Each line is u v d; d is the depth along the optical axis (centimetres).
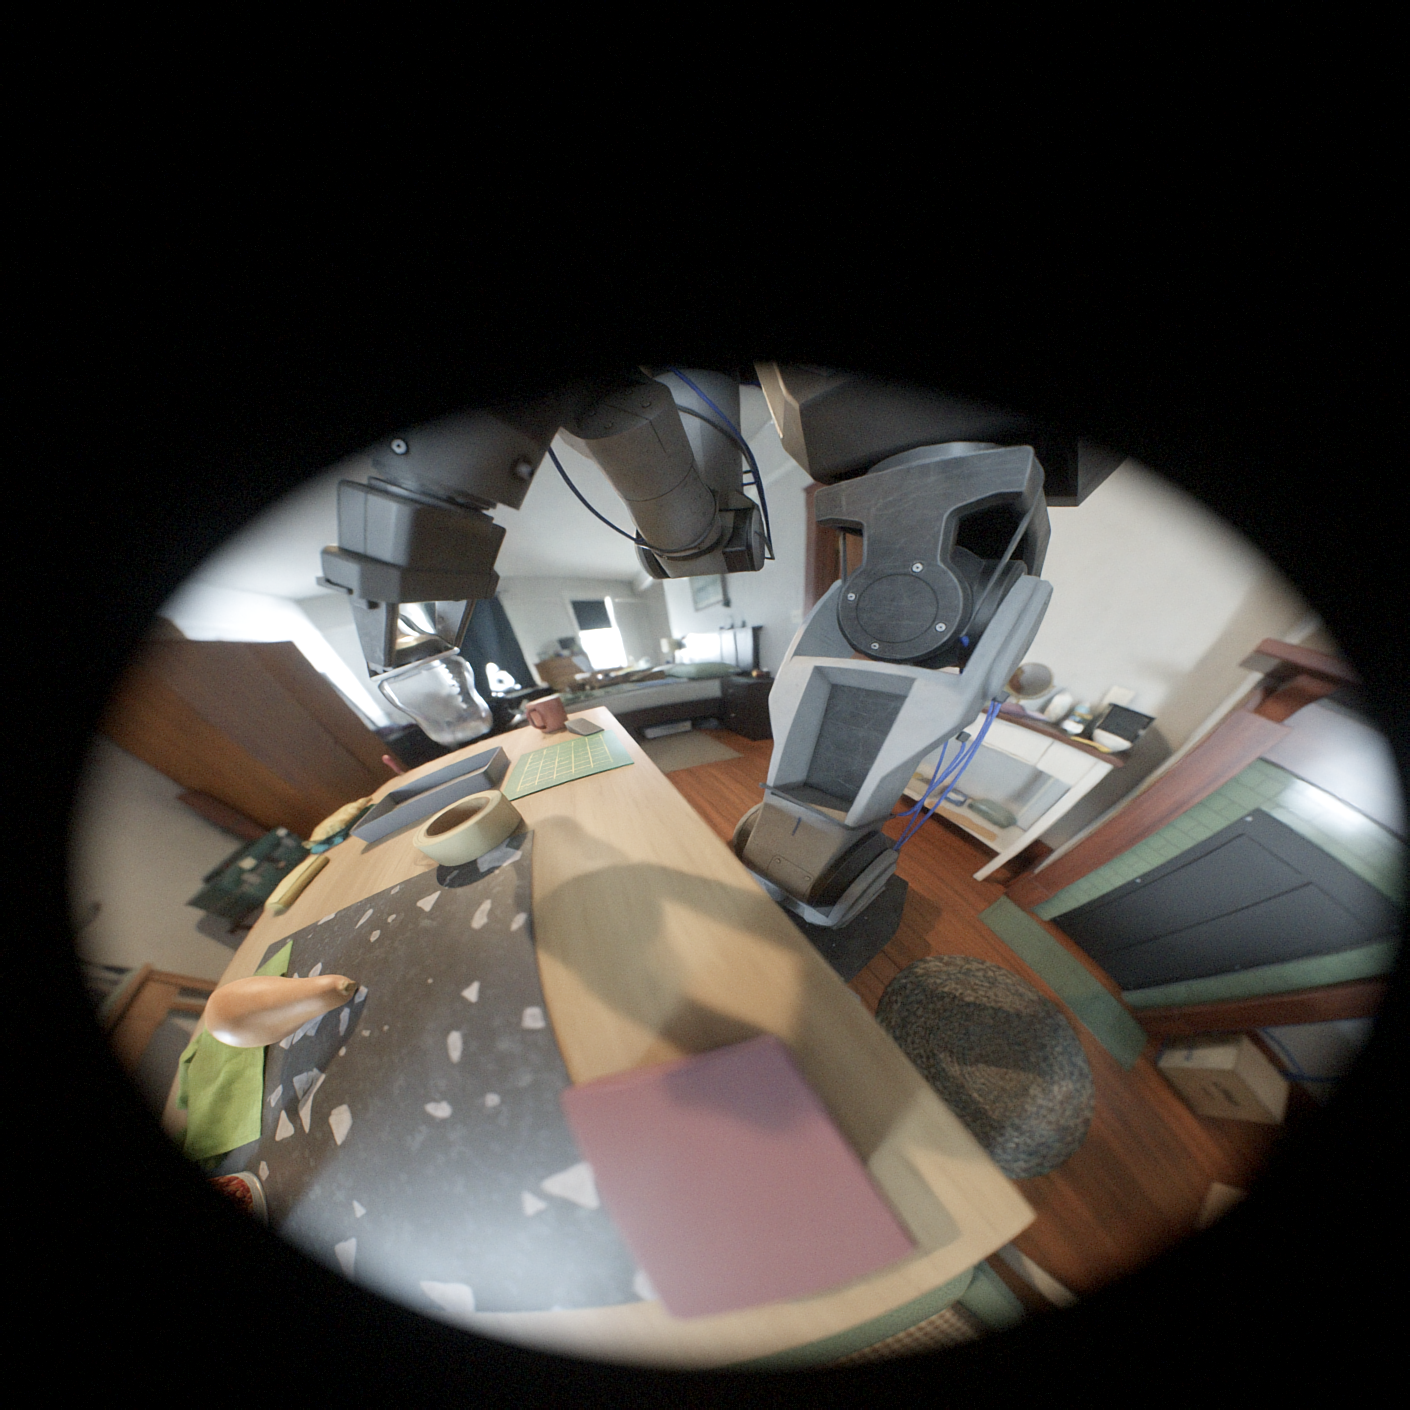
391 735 144.9
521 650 236.7
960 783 117.0
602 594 251.8
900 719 14.9
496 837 19.9
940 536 5.1
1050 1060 43.7
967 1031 56.9
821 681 18.4
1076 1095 33.2
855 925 71.0
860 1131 6.5
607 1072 8.9
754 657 178.8
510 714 184.7
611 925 14.7
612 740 37.6
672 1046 9.9
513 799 26.6
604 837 20.3
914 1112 6.8
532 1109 7.0
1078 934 67.5
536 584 178.8
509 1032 9.8
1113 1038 41.4
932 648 12.4
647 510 6.6
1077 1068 39.0
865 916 72.8
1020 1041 50.8
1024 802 91.3
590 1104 5.3
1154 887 40.6
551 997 11.5
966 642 11.3
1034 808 88.2
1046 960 67.8
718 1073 6.2
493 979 11.9
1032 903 79.5
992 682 11.1
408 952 12.7
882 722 19.0
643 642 382.0
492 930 14.3
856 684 17.7
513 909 15.4
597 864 18.2
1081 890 62.7
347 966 11.3
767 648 168.1
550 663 256.5
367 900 16.3
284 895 15.5
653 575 16.3
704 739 217.9
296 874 17.9
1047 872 71.1
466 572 6.0
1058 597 30.5
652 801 23.5
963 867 103.1
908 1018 63.1
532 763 34.6
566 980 12.2
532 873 17.9
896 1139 6.0
